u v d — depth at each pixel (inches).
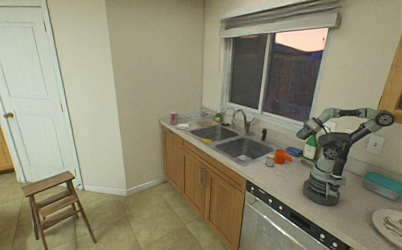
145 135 89.42
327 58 52.55
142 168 93.16
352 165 51.18
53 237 69.59
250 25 73.68
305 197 41.31
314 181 40.03
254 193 49.40
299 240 41.07
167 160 95.06
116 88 76.38
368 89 46.57
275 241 46.52
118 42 72.45
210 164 64.58
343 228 33.80
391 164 45.39
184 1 83.46
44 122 85.93
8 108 86.20
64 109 81.52
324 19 49.64
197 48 93.60
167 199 90.65
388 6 41.59
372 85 45.85
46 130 87.13
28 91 82.15
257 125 74.99
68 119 82.78
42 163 93.55
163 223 77.32
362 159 49.83
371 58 45.21
